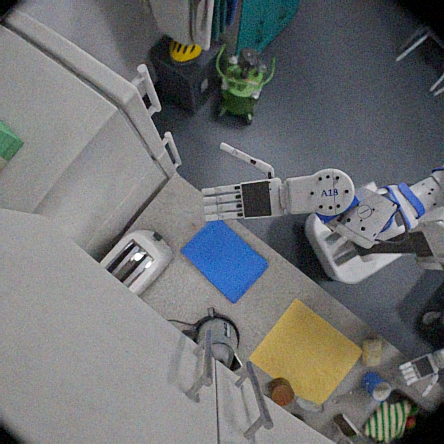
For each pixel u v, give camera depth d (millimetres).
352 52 2077
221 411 315
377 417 1015
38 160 503
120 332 325
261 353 990
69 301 302
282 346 992
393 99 2040
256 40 1727
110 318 338
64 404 172
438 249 876
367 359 949
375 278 1913
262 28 1672
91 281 394
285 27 2093
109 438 172
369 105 2033
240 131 2008
